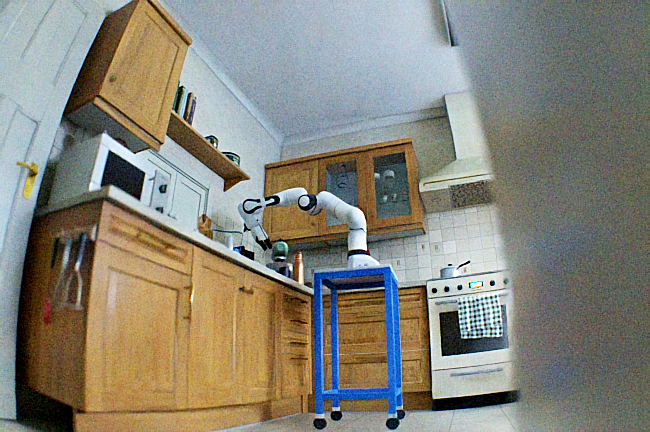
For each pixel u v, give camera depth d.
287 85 3.355
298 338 2.553
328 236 3.311
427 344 2.480
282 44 2.879
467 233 3.221
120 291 1.211
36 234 1.314
